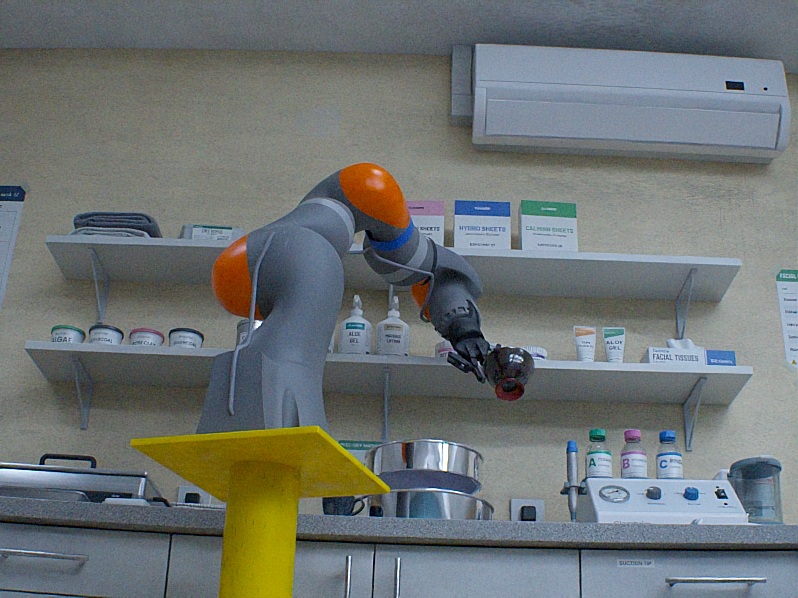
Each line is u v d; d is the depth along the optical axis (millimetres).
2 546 2124
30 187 3139
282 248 1944
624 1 3105
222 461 1817
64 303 2977
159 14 3218
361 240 3073
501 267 2864
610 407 2865
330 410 2853
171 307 2976
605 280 2910
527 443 2820
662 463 2535
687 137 3086
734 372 2679
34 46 3356
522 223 2938
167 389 2872
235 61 3343
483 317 2974
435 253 2526
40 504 2124
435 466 2235
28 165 3173
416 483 2326
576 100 3069
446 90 3302
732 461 2801
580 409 2862
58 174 3159
